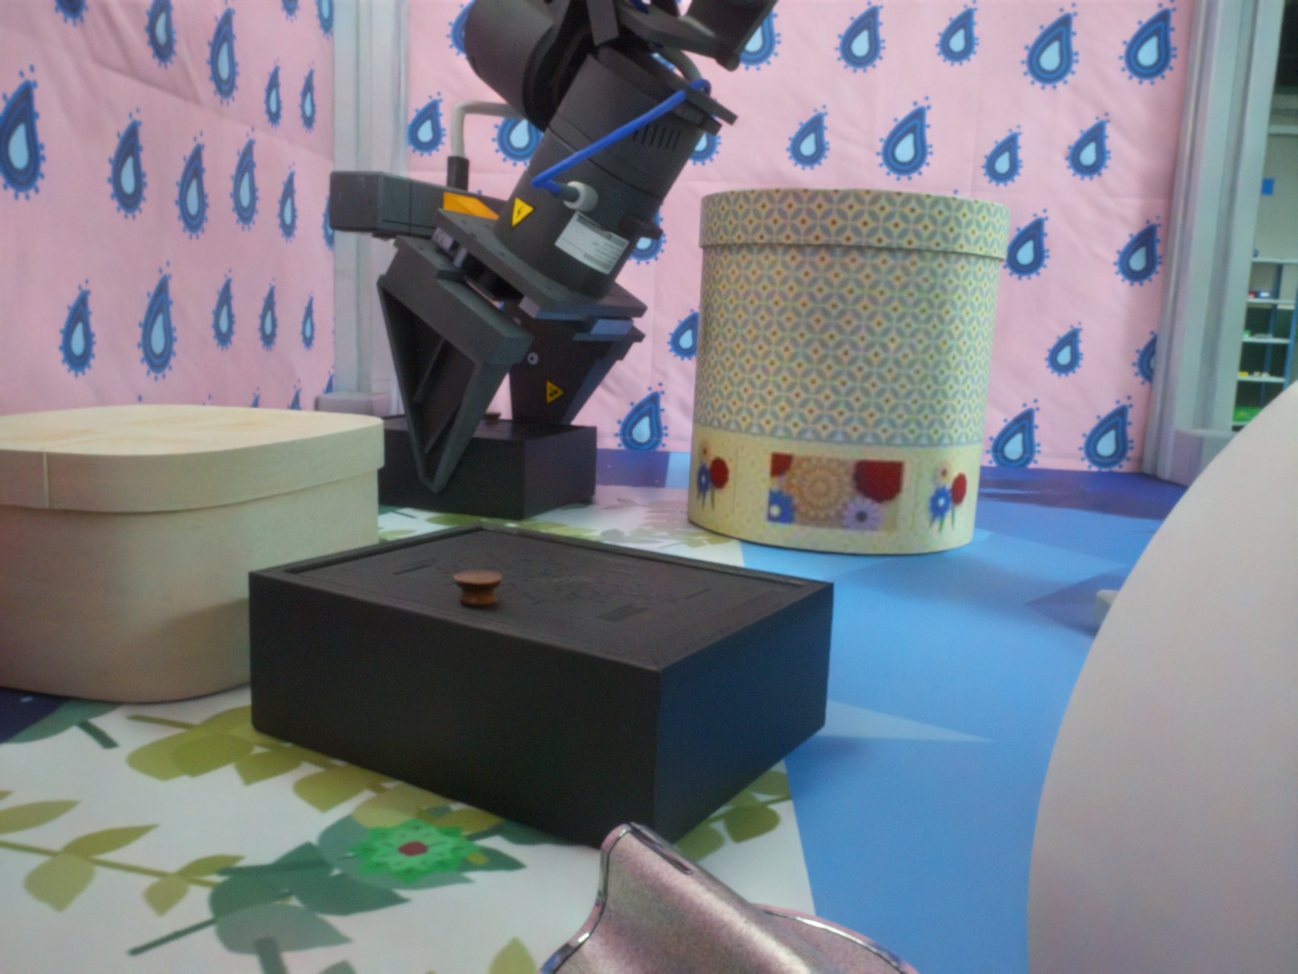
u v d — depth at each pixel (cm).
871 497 45.9
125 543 25.6
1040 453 76.8
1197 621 8.5
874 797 23.2
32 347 39.8
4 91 37.5
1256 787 7.5
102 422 31.4
